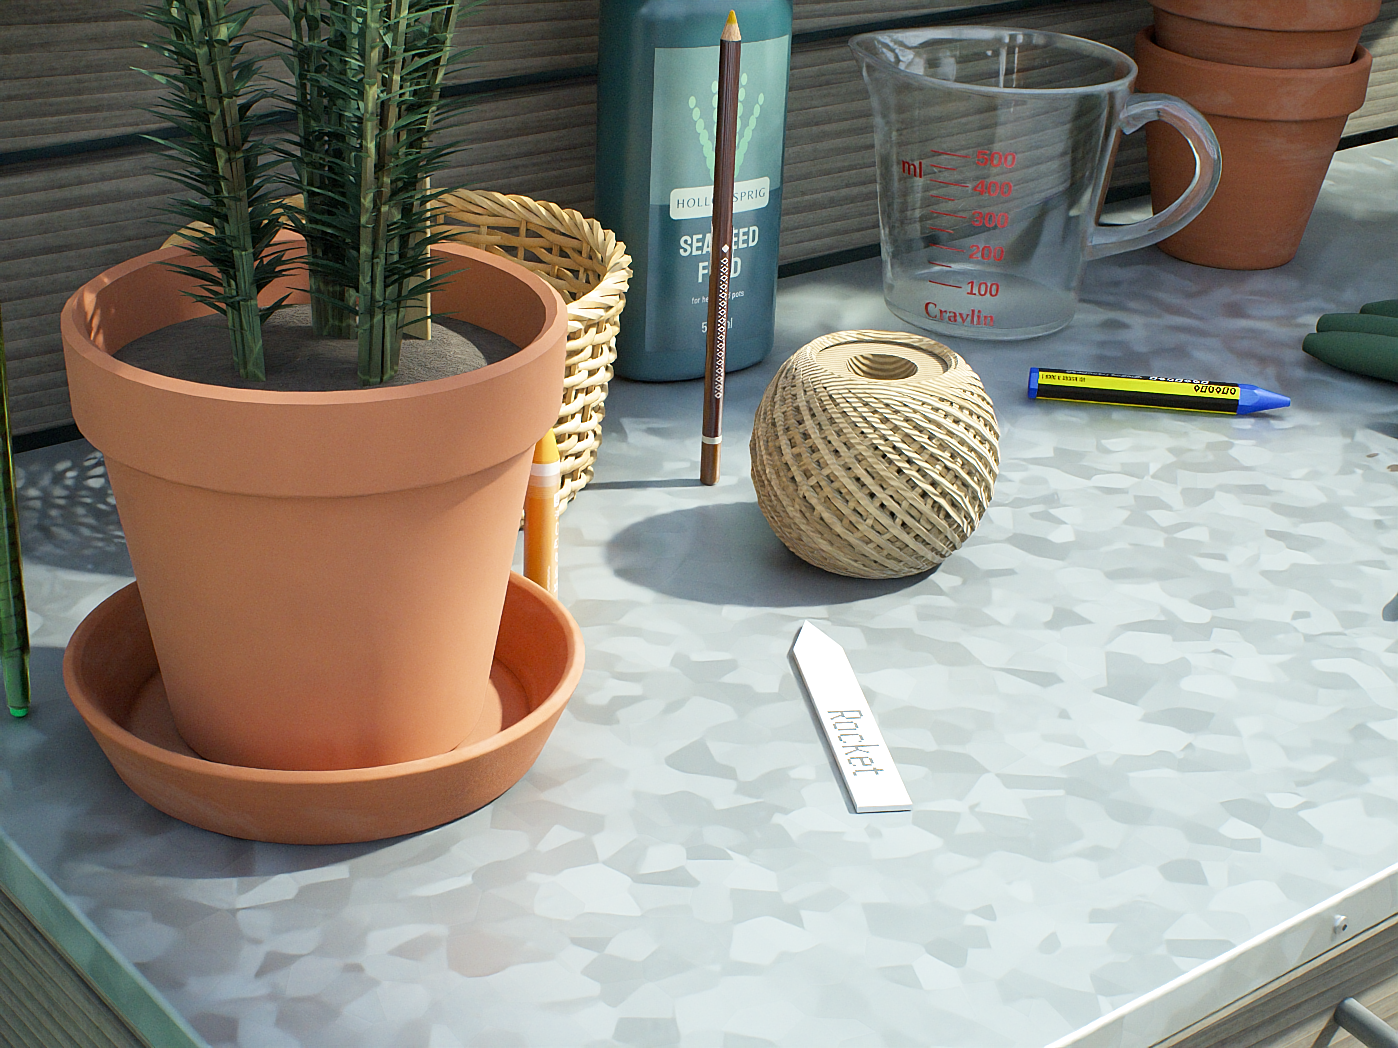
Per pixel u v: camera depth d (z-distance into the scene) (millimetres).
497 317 686
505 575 665
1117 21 1185
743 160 935
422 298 666
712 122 920
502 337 685
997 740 711
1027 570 818
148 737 678
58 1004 698
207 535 612
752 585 799
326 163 593
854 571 800
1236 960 617
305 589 616
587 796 672
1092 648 767
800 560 818
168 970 589
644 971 597
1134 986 600
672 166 921
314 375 639
